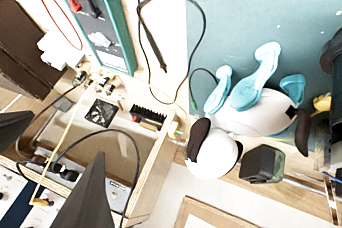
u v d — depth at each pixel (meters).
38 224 0.443
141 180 0.458
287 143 0.456
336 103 0.158
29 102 0.780
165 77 0.411
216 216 0.643
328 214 0.594
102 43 0.312
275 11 0.203
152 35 0.311
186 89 0.421
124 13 0.292
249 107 0.218
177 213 0.671
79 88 0.710
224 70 0.296
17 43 0.390
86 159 0.806
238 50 0.268
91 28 0.307
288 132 0.410
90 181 0.058
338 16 0.186
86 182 0.059
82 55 0.450
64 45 0.436
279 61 0.257
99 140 0.841
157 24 0.286
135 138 0.826
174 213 0.672
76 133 0.871
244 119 0.230
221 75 0.295
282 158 0.478
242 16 0.222
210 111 0.274
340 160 0.337
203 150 0.253
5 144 0.064
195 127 0.278
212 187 0.698
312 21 0.198
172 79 0.407
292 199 0.623
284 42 0.230
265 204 0.653
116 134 0.845
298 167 0.568
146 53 0.361
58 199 0.465
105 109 0.658
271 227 0.620
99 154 0.077
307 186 0.612
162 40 0.313
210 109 0.272
